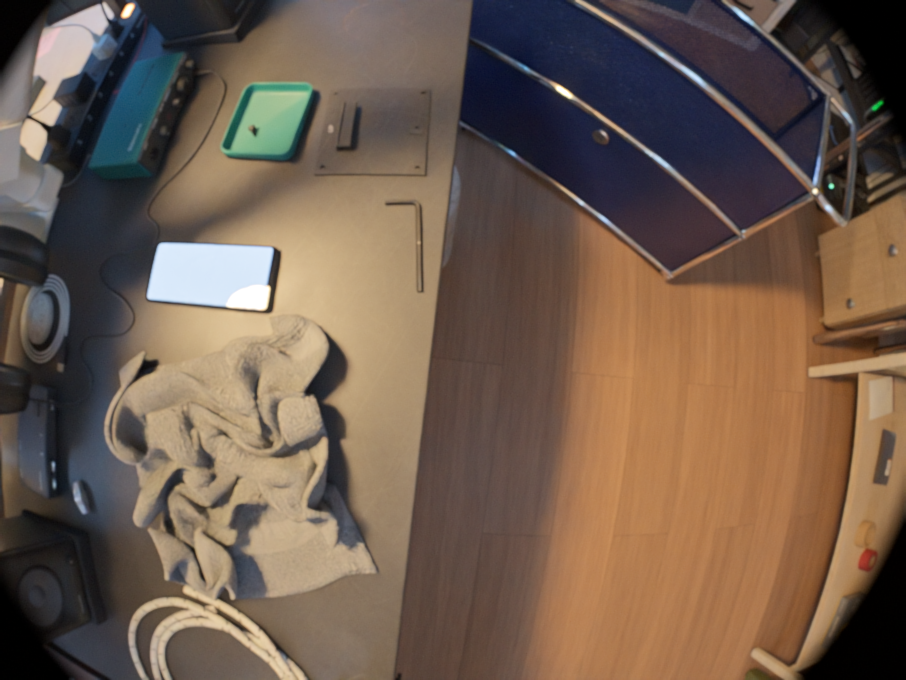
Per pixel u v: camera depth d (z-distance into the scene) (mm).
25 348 412
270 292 420
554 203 1250
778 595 1065
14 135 197
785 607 1054
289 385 401
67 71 461
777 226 1263
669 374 1183
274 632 376
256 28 482
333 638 378
